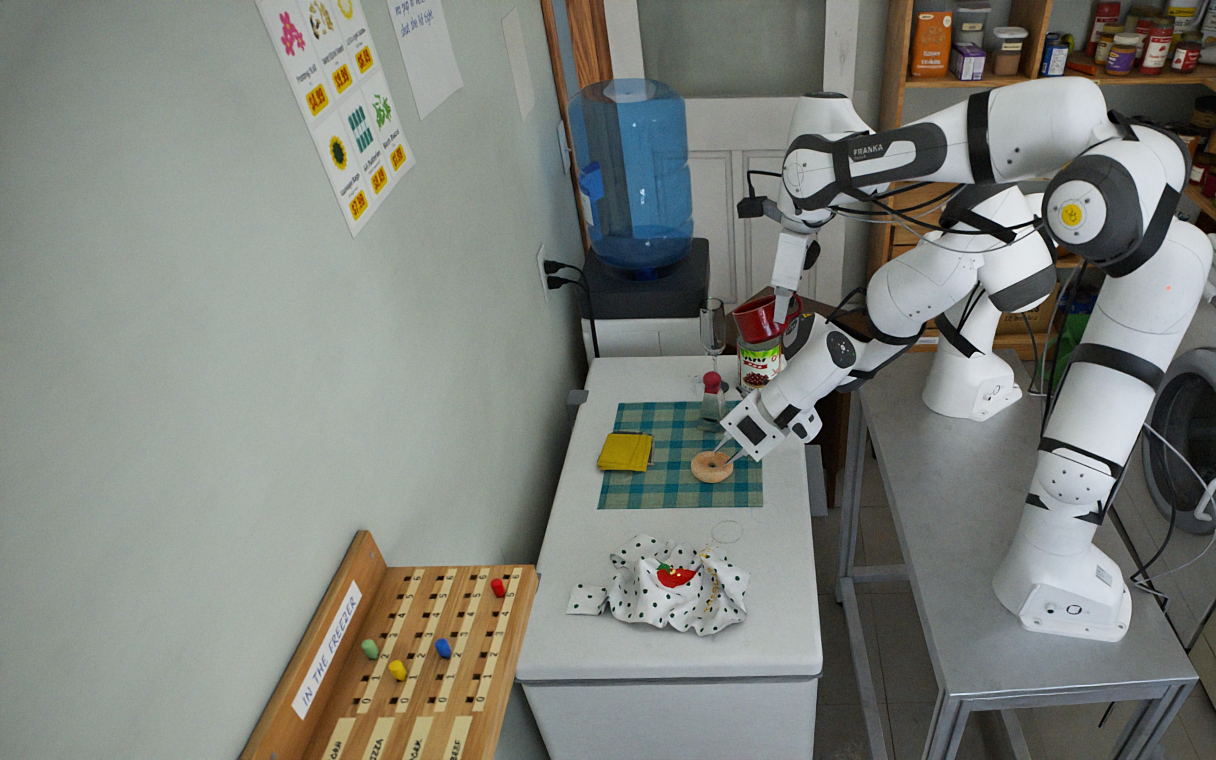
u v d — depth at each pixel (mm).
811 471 1614
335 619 872
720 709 1344
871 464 2923
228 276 730
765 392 1415
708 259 2084
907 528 1420
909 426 1644
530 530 1680
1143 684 1178
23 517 527
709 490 1552
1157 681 1175
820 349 1325
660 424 1712
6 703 515
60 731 552
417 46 1150
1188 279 867
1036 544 1185
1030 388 1696
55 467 551
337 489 911
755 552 1427
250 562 754
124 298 612
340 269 926
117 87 613
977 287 1464
